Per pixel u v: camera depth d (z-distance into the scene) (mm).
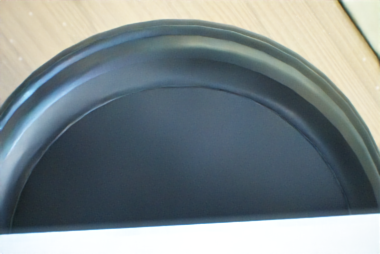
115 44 123
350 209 116
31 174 118
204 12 325
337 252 81
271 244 84
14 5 305
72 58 123
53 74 123
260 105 117
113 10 315
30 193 118
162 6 321
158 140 118
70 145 118
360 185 116
